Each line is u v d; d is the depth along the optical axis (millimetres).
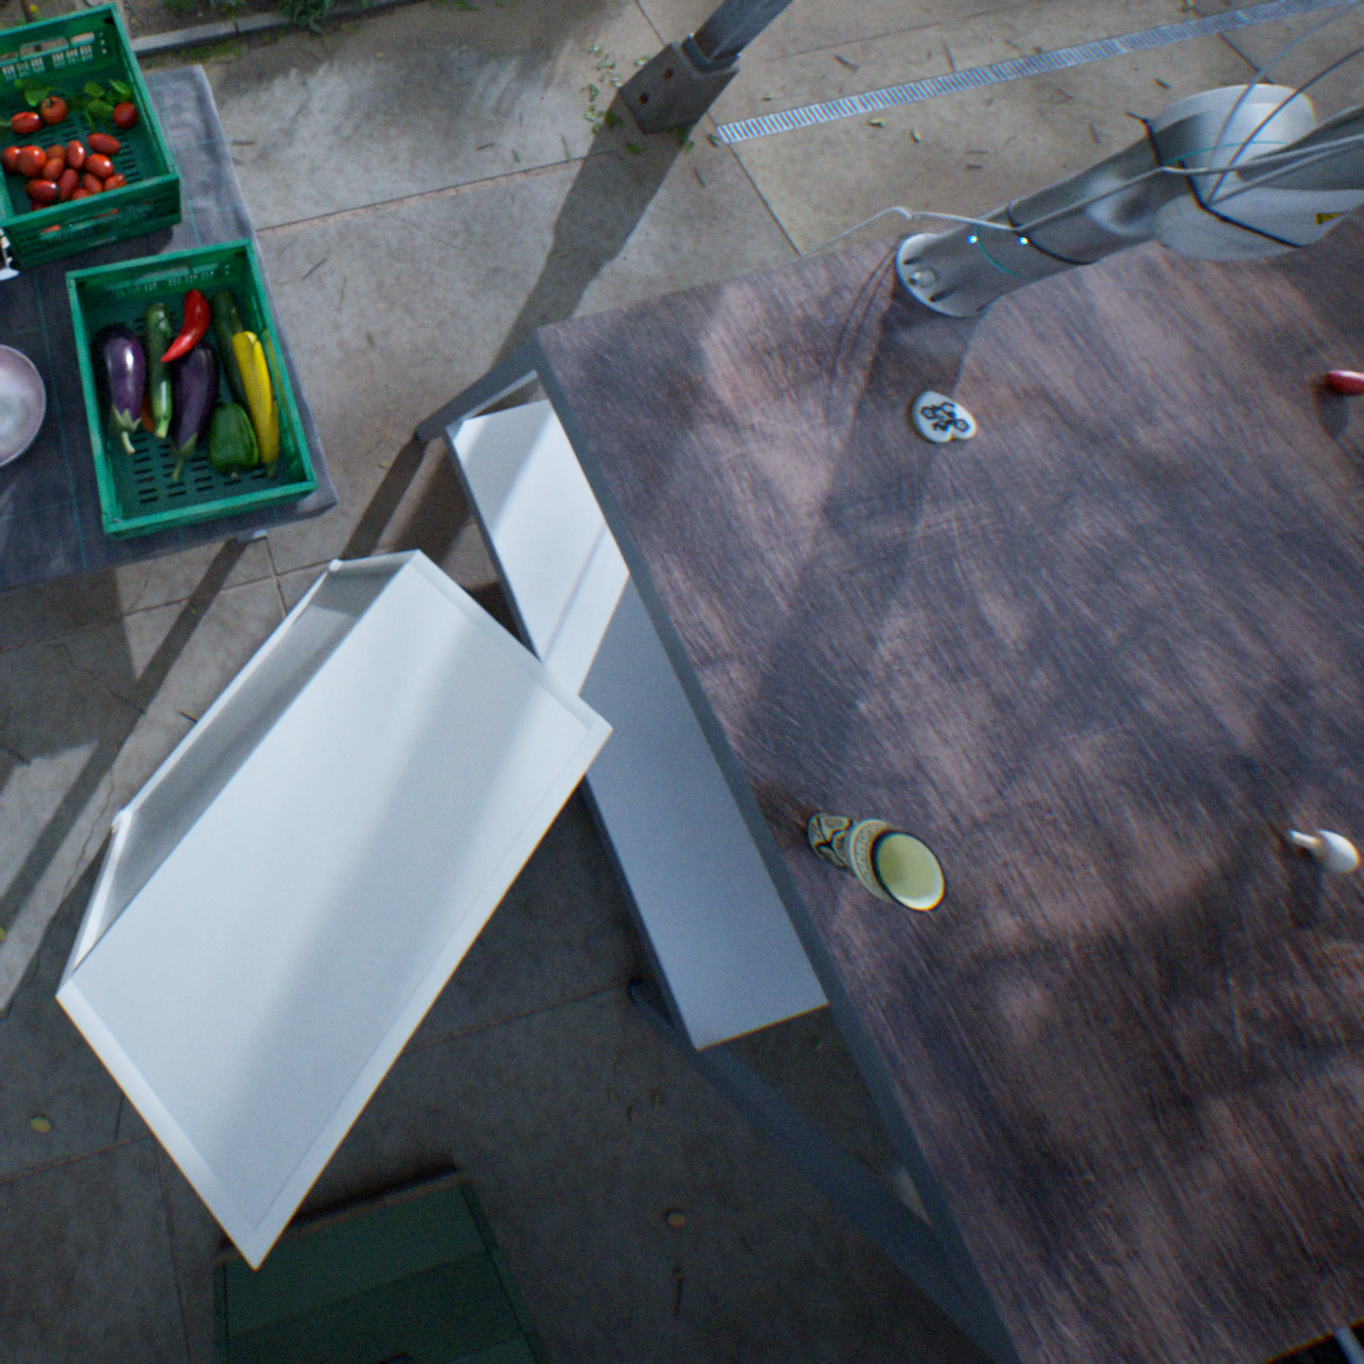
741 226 2134
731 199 2170
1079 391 1141
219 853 940
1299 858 907
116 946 905
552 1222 1340
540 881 1538
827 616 1022
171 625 1741
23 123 1315
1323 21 703
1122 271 1219
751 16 1862
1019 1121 818
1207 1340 752
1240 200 814
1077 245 1005
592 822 1576
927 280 1175
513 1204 1350
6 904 1537
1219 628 1008
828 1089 1404
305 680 1140
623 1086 1410
